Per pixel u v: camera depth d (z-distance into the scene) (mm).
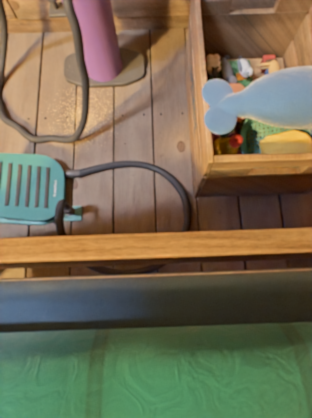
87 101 691
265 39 791
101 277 344
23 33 908
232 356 234
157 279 335
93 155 811
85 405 222
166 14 857
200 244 358
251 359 234
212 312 316
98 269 711
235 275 337
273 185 691
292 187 712
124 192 786
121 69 855
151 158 809
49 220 754
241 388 222
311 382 228
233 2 827
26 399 220
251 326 267
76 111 846
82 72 614
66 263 429
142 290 325
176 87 862
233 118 547
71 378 229
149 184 792
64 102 851
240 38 785
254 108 524
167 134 826
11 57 888
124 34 908
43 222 753
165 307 317
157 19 877
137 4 822
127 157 810
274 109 511
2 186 695
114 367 234
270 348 240
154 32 909
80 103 850
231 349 238
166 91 859
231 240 360
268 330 262
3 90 861
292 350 241
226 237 360
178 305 318
